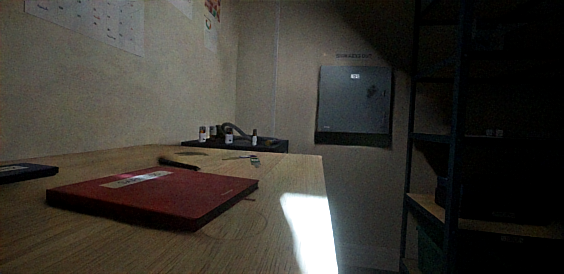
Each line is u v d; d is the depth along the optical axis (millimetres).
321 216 237
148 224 200
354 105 1376
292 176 413
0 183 287
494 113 1351
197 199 239
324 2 1495
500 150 1349
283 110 1551
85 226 192
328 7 1491
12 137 437
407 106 1426
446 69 1185
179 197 242
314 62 1512
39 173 323
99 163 439
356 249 1482
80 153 538
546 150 1313
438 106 1398
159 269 142
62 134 519
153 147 706
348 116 1383
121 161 468
